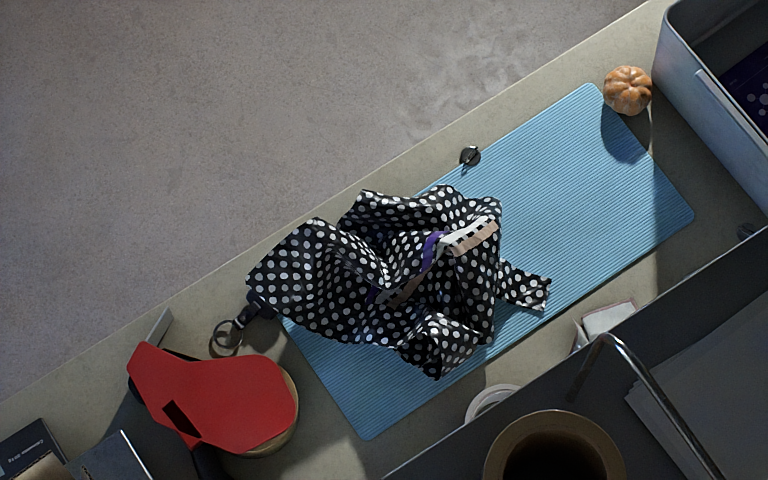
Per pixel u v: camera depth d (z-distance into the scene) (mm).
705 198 2032
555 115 2060
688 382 1388
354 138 3015
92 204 2978
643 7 2106
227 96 3038
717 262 1425
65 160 3003
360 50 3065
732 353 1395
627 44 2091
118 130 3019
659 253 2012
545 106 2067
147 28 3077
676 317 1411
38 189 2987
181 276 2940
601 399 1390
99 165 3000
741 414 1380
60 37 3072
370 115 3027
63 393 1962
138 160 3002
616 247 2011
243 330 1984
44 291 2932
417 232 1950
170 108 3032
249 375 1912
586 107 2063
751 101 2060
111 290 2932
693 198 2032
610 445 1228
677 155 2048
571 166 2041
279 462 1938
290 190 2986
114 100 3036
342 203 2030
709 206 2029
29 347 2902
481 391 1963
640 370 1149
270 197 2982
